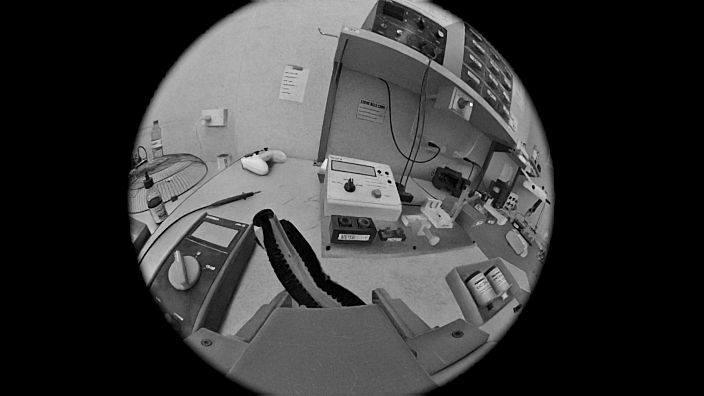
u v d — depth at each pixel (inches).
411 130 23.74
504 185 22.79
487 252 10.86
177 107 14.98
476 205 19.25
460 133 25.62
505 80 10.49
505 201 25.97
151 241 4.57
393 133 24.60
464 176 31.73
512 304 5.09
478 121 19.61
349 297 3.92
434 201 14.64
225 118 18.59
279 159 19.47
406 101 21.78
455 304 6.24
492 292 5.22
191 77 13.15
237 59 14.46
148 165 9.20
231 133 20.58
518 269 8.40
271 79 17.59
